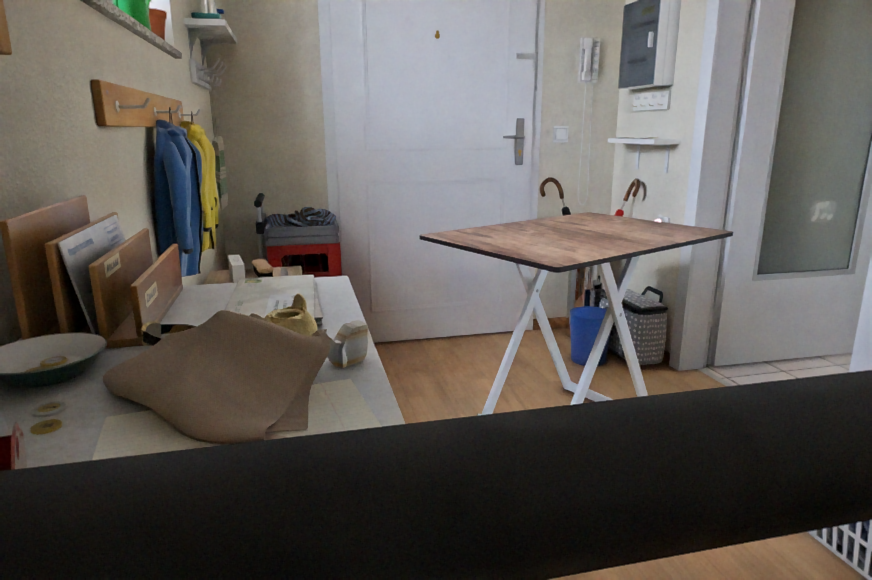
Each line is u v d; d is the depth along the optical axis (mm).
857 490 115
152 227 1433
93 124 1053
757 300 2712
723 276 2654
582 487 102
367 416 495
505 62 2870
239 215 2798
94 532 88
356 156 2827
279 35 2641
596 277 3029
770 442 113
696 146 2498
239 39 2610
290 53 2670
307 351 543
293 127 2753
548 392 2513
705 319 2683
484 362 2840
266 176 2781
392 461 100
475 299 3155
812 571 1493
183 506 91
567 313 3170
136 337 660
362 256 2957
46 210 697
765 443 112
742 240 2613
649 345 2698
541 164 3072
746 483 109
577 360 2807
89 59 1055
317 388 549
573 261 1612
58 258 629
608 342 2793
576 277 3062
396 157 2871
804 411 118
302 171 2812
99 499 90
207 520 91
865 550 1487
